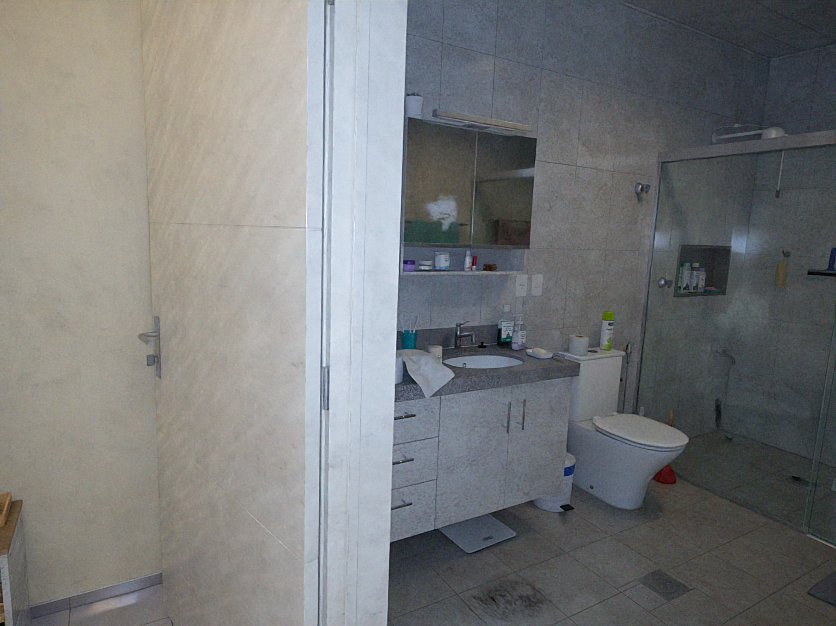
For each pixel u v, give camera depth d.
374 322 1.113
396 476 1.992
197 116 1.359
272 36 1.047
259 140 1.119
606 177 3.005
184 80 1.406
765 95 3.692
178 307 1.573
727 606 2.066
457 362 2.495
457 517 2.179
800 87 3.503
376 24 1.019
